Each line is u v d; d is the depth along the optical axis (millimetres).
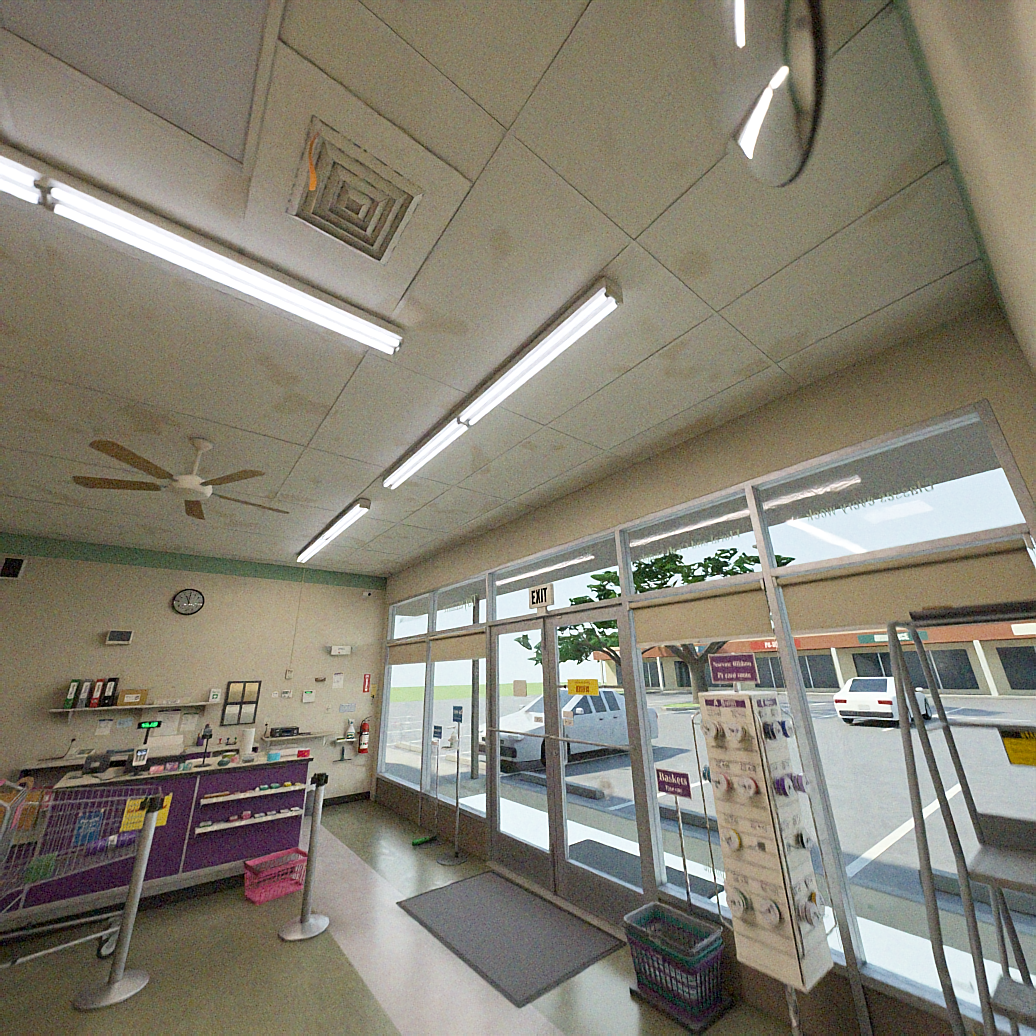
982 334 2031
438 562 5956
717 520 4280
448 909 3229
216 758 4230
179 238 1607
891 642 1602
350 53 1184
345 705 6406
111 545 5333
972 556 1946
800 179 1512
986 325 2026
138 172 1450
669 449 3299
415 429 2986
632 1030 2109
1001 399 1941
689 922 2464
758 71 608
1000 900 1532
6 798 3287
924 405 2150
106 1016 2268
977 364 2025
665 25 1146
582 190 1532
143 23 1115
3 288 1862
